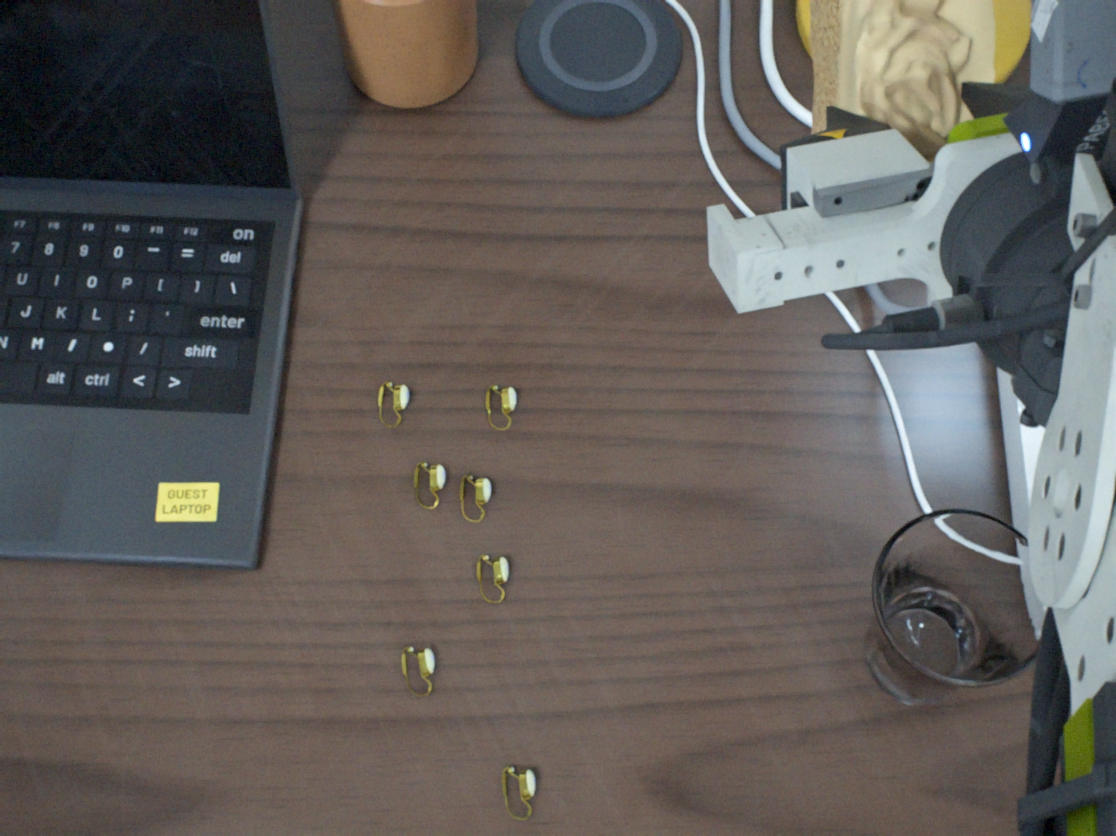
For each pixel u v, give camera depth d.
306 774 0.734
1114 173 0.384
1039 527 0.378
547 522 0.783
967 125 0.474
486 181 0.861
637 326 0.826
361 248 0.844
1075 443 0.358
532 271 0.839
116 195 0.842
